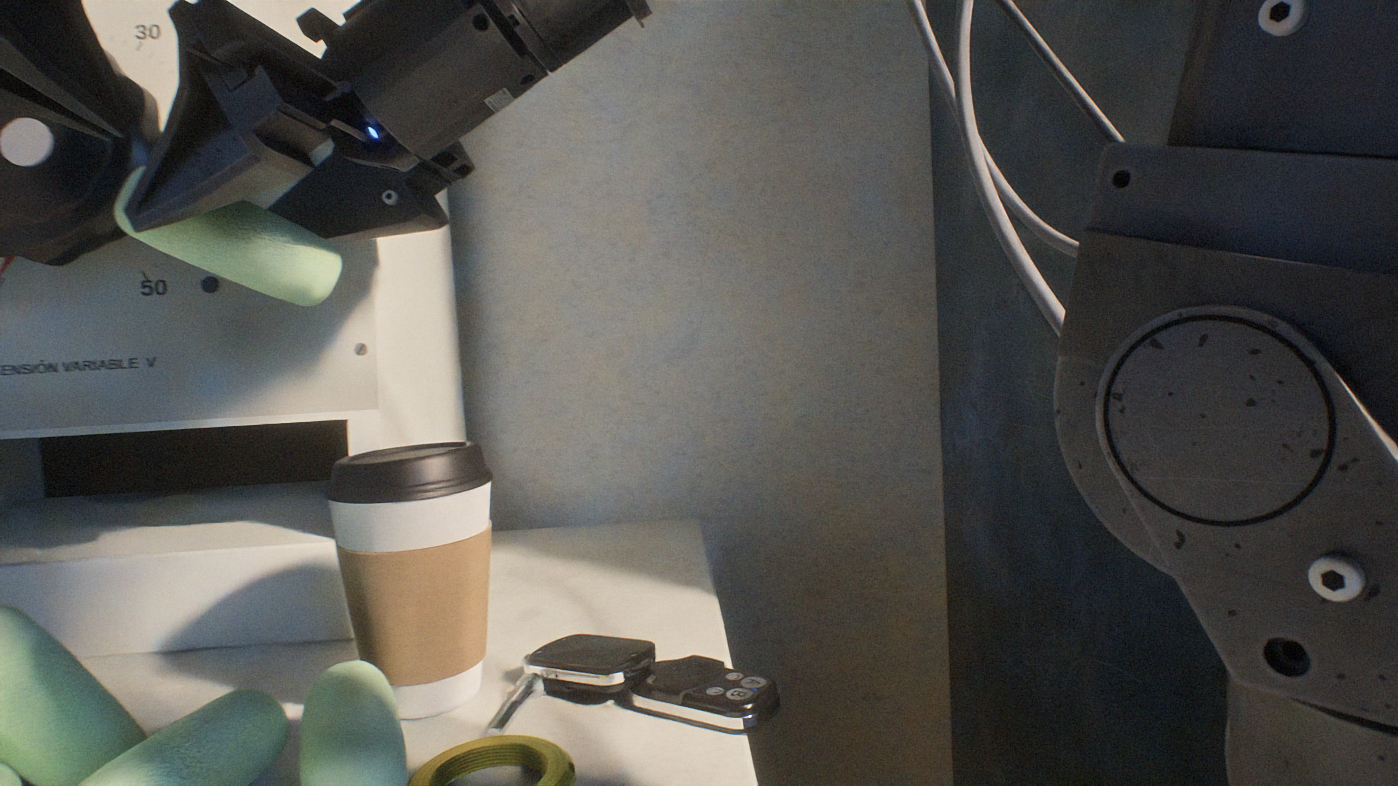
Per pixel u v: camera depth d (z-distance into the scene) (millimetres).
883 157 695
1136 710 413
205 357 455
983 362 583
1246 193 133
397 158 336
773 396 705
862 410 709
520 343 691
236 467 642
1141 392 138
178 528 511
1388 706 117
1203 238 138
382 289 475
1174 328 134
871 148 694
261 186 306
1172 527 137
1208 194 137
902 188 698
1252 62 135
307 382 457
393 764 277
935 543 721
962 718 669
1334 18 127
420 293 551
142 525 524
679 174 688
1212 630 133
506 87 330
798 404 706
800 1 683
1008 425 547
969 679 648
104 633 444
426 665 349
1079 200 440
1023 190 505
